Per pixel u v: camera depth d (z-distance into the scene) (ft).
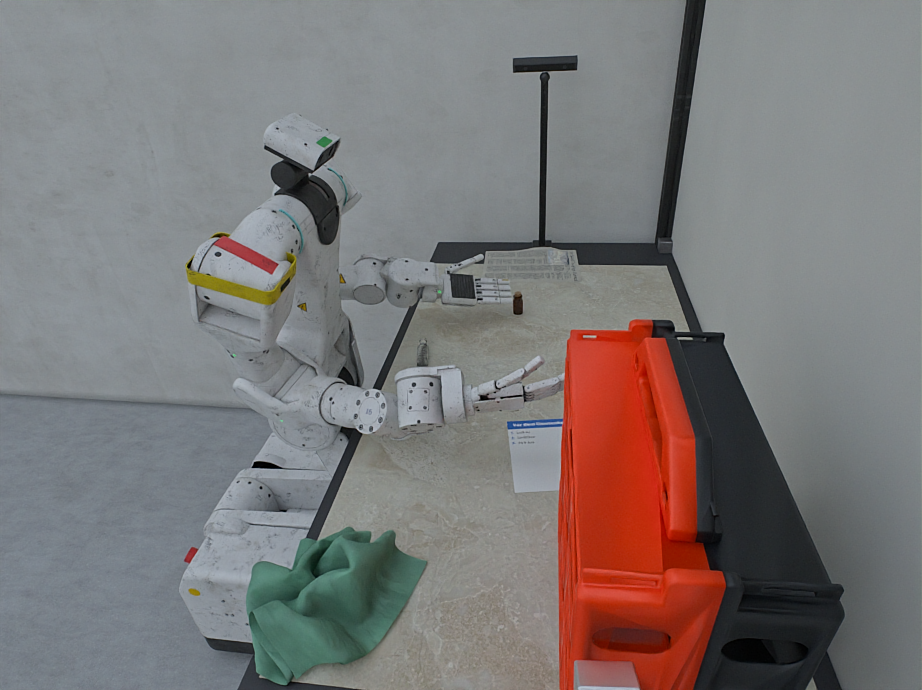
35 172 6.562
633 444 1.794
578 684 1.258
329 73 5.511
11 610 5.617
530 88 5.328
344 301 6.923
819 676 2.240
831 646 2.290
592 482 1.670
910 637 1.798
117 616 5.511
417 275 4.264
